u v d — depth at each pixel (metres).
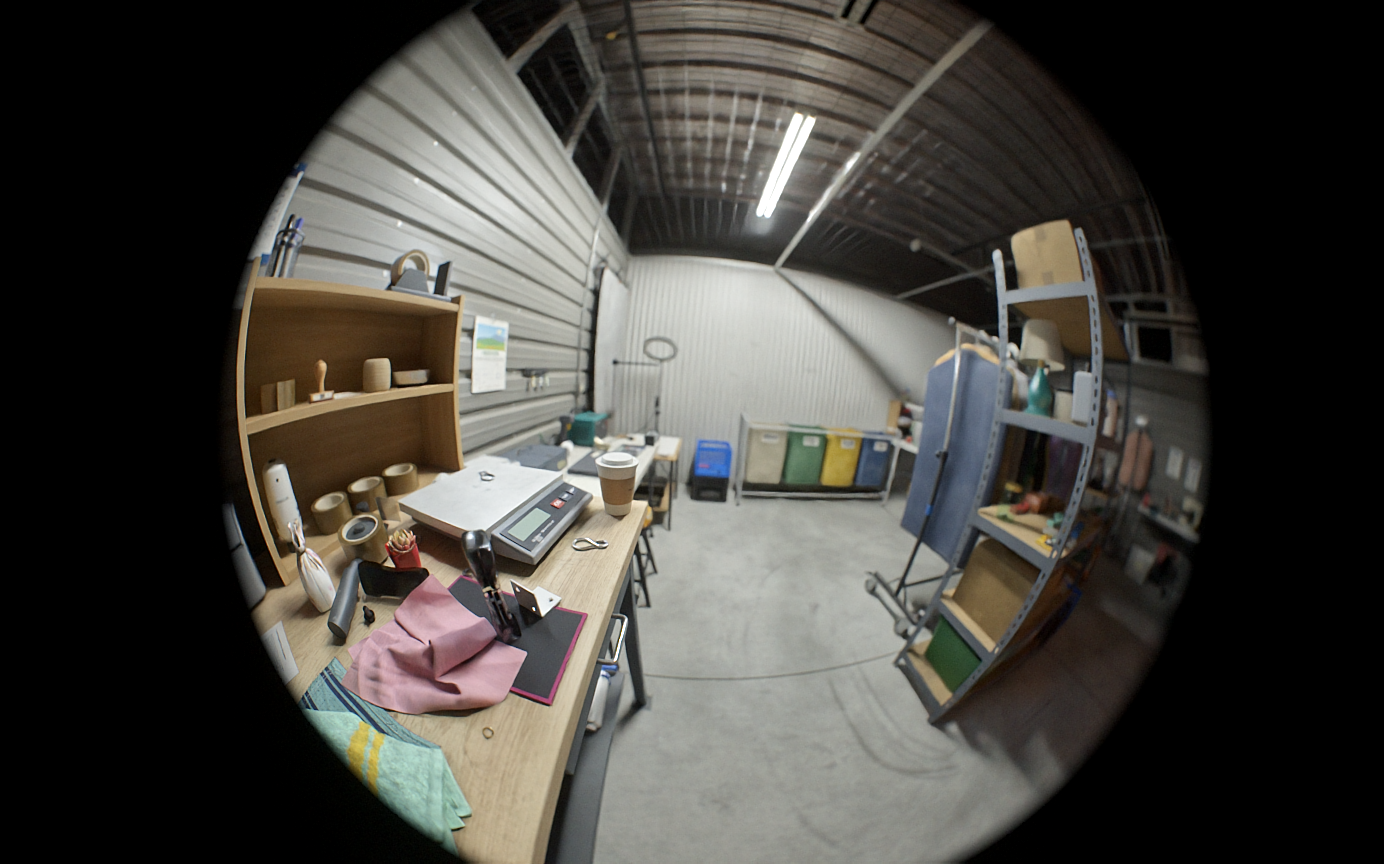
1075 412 0.371
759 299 2.801
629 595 0.626
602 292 1.916
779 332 2.867
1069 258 0.277
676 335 2.841
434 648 0.132
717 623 1.272
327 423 0.218
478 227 0.629
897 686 0.777
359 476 0.321
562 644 0.238
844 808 0.270
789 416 3.047
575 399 1.878
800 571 1.750
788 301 2.803
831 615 1.323
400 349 0.438
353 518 0.202
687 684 0.888
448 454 0.580
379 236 0.249
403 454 0.487
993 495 0.889
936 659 0.735
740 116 1.332
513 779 0.064
